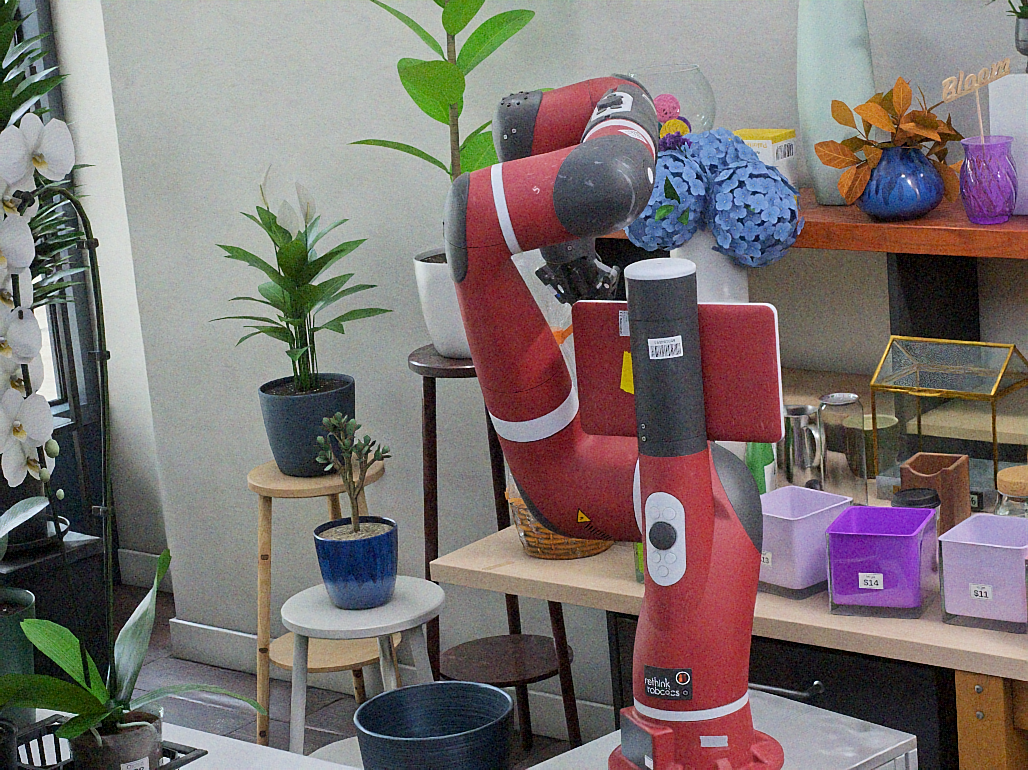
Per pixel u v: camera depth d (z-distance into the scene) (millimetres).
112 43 5134
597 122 2855
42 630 2674
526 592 3377
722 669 2824
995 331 3962
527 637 4631
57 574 4230
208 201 5065
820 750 2919
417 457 4864
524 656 4529
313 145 4841
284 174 4910
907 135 3733
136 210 5209
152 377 5303
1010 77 3662
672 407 2771
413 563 4940
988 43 3871
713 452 2883
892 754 2912
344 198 4822
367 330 4868
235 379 5141
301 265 4663
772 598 3197
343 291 4707
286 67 4837
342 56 4737
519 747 4767
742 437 2798
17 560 4195
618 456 2900
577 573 3371
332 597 4261
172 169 5110
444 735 3876
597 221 2704
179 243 5150
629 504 2883
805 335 4194
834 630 3065
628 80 3056
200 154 5047
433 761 3643
